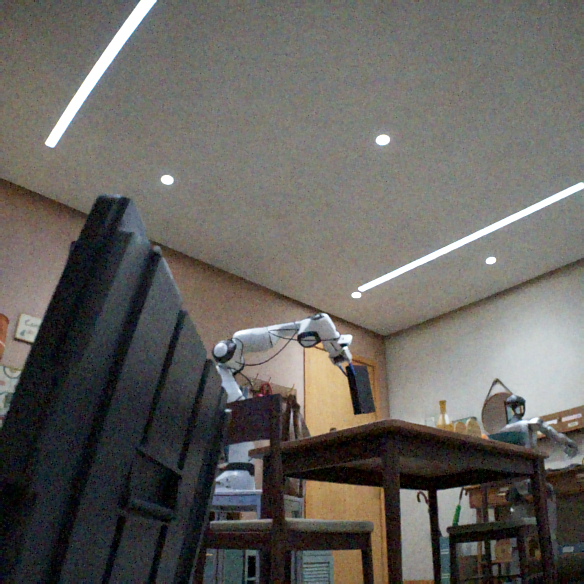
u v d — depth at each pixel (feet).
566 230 11.863
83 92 8.183
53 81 7.920
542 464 7.992
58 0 6.566
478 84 8.108
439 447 5.477
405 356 16.743
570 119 8.668
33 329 9.601
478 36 7.255
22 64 7.536
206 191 10.709
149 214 11.387
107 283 1.167
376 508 14.472
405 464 6.877
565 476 10.419
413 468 7.244
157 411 1.703
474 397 14.332
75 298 1.117
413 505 14.565
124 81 8.043
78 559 1.195
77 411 1.076
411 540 14.166
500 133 9.108
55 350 1.061
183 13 6.954
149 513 1.661
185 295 12.601
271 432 4.486
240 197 10.904
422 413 15.495
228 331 13.135
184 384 1.966
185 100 8.485
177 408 1.919
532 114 8.633
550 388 12.681
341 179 10.394
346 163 9.964
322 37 7.392
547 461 12.060
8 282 9.584
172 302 1.683
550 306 13.430
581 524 10.819
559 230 11.871
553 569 7.150
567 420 11.804
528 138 9.181
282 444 5.775
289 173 10.232
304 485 12.626
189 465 2.168
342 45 7.521
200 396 2.232
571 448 10.506
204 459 2.501
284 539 4.110
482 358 14.560
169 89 8.252
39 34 7.058
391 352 17.247
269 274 13.813
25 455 0.936
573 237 12.126
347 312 15.885
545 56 7.480
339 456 5.346
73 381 1.045
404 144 9.466
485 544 8.094
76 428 1.187
